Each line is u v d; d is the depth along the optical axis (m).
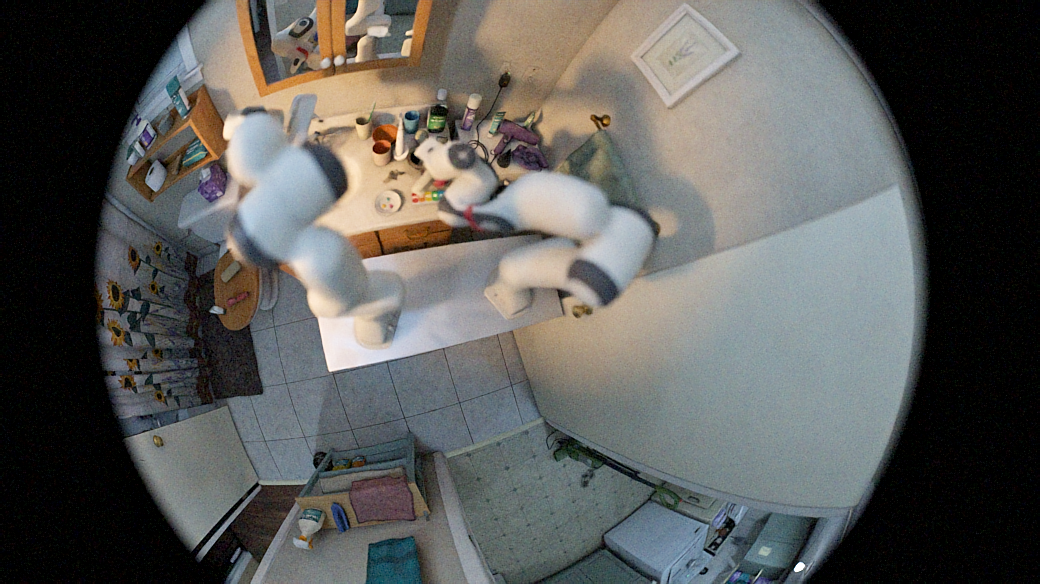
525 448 1.691
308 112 0.459
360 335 0.764
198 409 0.631
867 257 0.122
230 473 0.592
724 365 0.503
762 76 0.263
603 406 1.045
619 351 0.887
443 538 0.653
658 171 0.699
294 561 0.299
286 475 0.993
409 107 0.901
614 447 1.018
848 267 0.174
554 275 0.616
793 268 0.306
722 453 0.496
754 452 0.389
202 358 0.798
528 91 1.017
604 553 1.531
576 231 0.401
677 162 0.624
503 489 1.559
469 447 1.553
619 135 0.792
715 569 0.802
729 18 0.227
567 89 0.939
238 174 0.187
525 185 0.444
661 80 0.546
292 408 1.166
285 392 1.171
